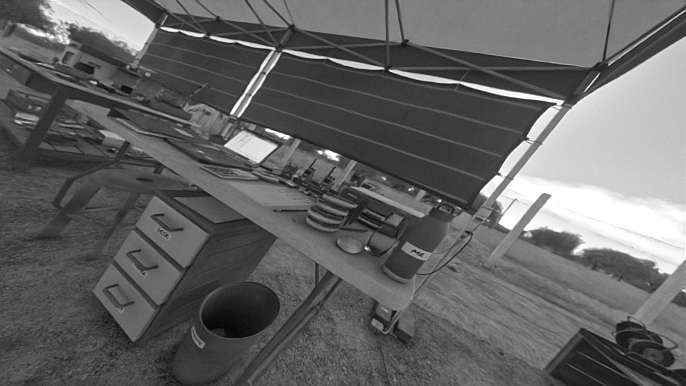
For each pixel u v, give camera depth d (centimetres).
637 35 84.8
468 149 113.4
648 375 99.2
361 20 141.5
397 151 125.7
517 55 115.9
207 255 60.6
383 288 38.6
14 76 137.8
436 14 116.5
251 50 185.3
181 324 72.7
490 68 118.3
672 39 66.5
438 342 118.1
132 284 64.0
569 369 124.0
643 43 82.9
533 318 218.0
